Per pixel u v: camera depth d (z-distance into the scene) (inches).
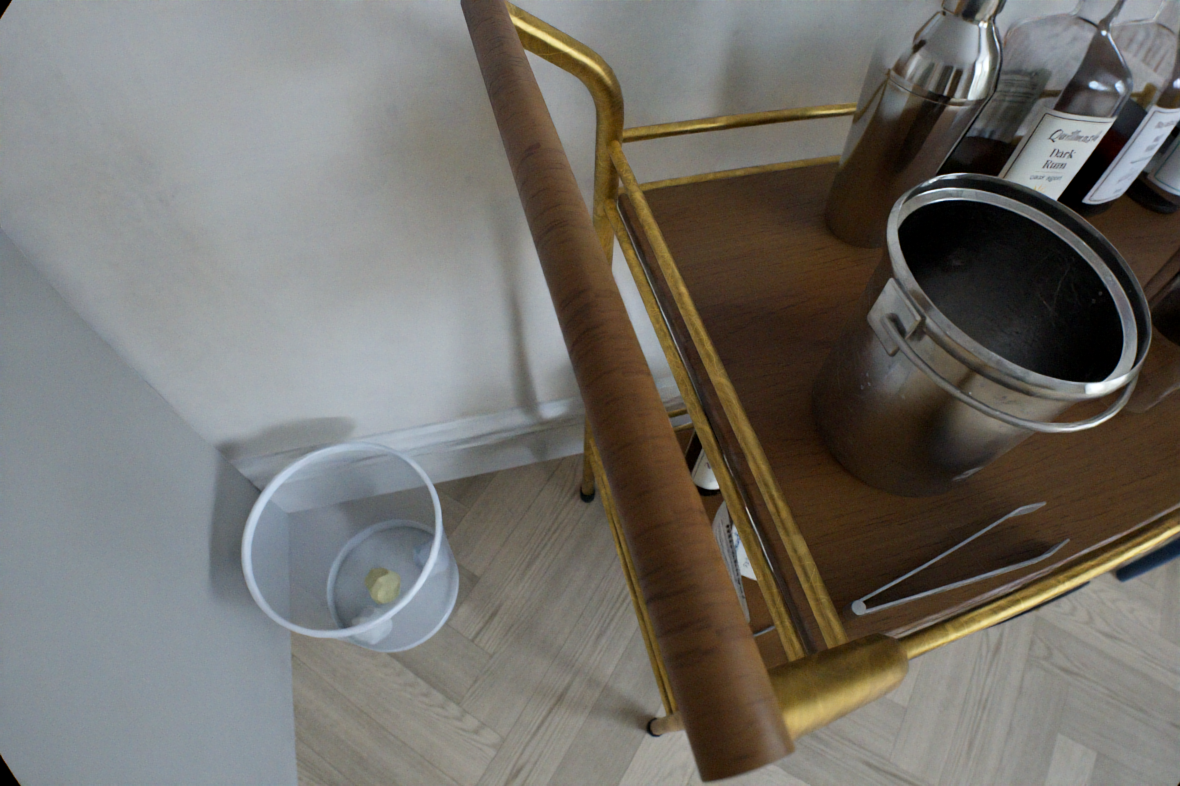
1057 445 15.40
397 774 33.52
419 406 35.78
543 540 41.50
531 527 41.96
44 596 17.37
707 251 18.62
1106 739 34.89
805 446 15.13
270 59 17.42
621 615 39.05
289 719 34.07
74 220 19.75
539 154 10.26
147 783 19.91
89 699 18.22
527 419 39.02
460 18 18.01
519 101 11.09
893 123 15.08
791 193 20.25
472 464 42.33
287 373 30.22
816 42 21.59
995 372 9.62
